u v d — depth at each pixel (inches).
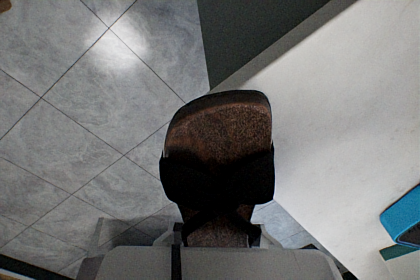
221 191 8.42
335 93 10.61
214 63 15.02
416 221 14.15
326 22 9.00
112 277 8.00
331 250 18.59
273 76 9.94
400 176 14.14
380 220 16.18
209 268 8.40
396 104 11.18
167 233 10.42
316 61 9.70
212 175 9.11
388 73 10.23
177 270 8.06
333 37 9.19
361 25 9.01
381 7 8.69
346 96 10.74
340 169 13.43
